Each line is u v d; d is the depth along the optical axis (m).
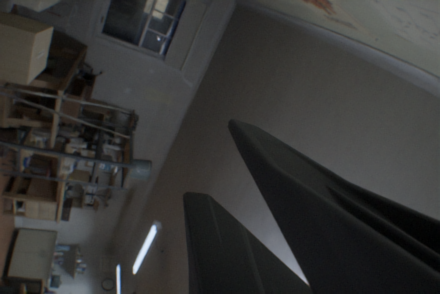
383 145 1.281
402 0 0.570
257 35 2.657
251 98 2.493
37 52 0.430
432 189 1.028
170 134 4.308
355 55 1.546
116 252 5.651
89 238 5.218
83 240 5.198
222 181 2.630
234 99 2.789
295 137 1.861
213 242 0.089
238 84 2.784
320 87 1.753
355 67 1.530
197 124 3.565
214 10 3.341
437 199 1.000
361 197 0.074
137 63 3.437
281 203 0.053
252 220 2.078
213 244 0.088
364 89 1.447
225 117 2.881
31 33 0.384
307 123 1.789
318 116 1.715
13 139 2.334
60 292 4.329
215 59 3.509
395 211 0.070
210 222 0.095
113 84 3.499
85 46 3.023
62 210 3.758
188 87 3.897
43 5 0.661
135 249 5.023
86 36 3.005
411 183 1.117
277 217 0.054
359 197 0.074
